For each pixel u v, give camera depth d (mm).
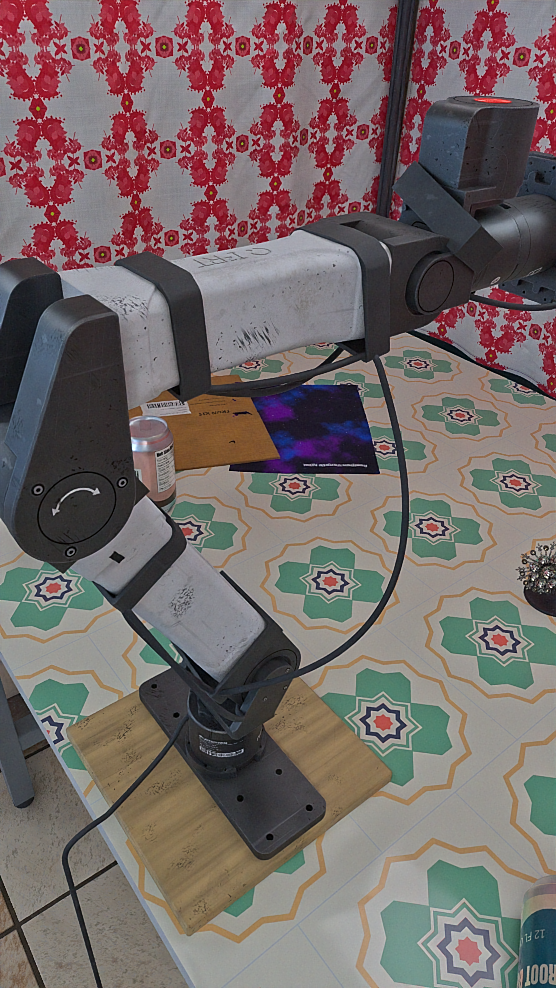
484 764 631
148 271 341
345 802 581
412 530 904
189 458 1019
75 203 1018
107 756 608
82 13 902
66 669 703
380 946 507
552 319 1186
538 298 553
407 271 415
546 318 1201
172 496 903
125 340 320
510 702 688
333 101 1221
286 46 1100
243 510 927
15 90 904
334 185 1314
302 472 1004
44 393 297
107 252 1079
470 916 526
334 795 586
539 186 516
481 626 770
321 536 888
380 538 889
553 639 758
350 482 989
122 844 561
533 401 1208
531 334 1241
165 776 595
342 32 1163
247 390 412
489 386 1249
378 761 613
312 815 560
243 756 580
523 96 1099
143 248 1123
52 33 894
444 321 1387
